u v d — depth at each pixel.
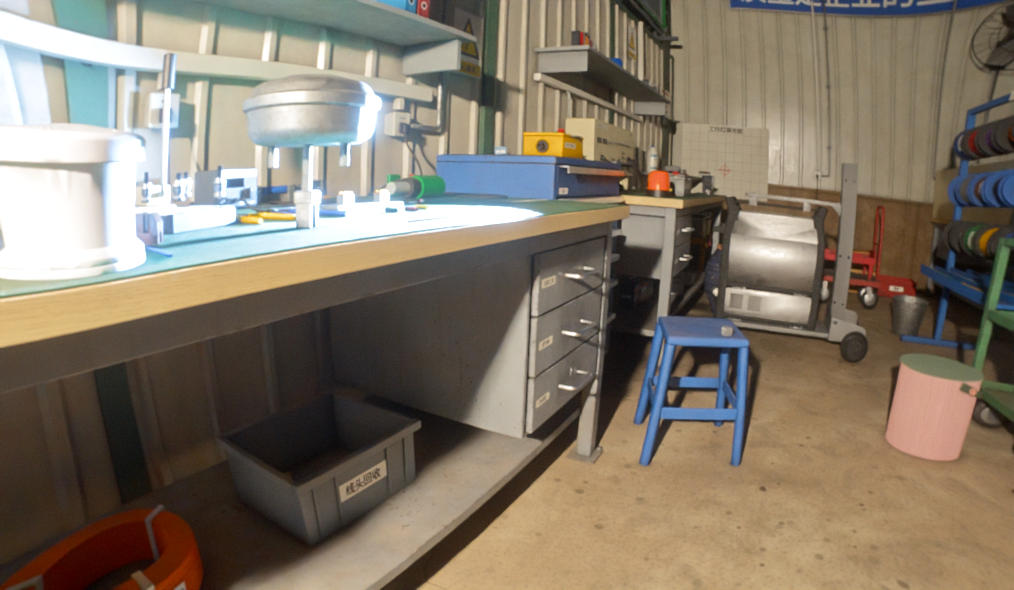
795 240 2.839
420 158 2.065
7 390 0.332
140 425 1.097
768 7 5.085
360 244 0.662
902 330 3.115
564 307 1.395
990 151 2.318
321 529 0.968
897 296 3.281
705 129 5.650
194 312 0.492
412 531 1.052
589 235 1.494
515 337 1.271
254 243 0.599
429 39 1.749
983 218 3.256
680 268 2.809
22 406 0.867
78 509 0.954
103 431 1.006
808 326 2.848
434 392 1.411
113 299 0.370
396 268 0.791
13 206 0.346
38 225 0.351
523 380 1.277
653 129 5.160
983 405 1.761
